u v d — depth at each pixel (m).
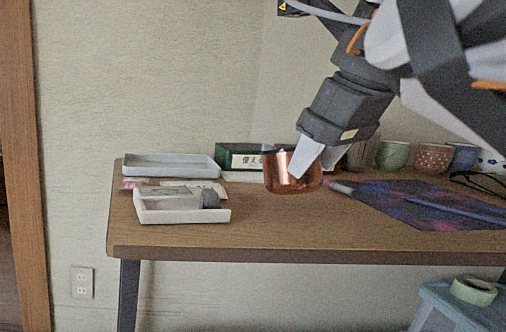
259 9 0.708
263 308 1.003
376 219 0.435
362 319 0.951
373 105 0.296
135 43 0.794
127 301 0.474
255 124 0.809
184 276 1.010
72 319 1.154
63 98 0.880
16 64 0.852
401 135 0.738
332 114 0.310
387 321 0.937
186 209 0.489
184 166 0.752
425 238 0.370
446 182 0.582
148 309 1.081
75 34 0.812
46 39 0.829
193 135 0.852
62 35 0.819
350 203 0.501
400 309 0.913
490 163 0.609
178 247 0.403
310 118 0.321
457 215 0.425
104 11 0.779
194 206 0.490
